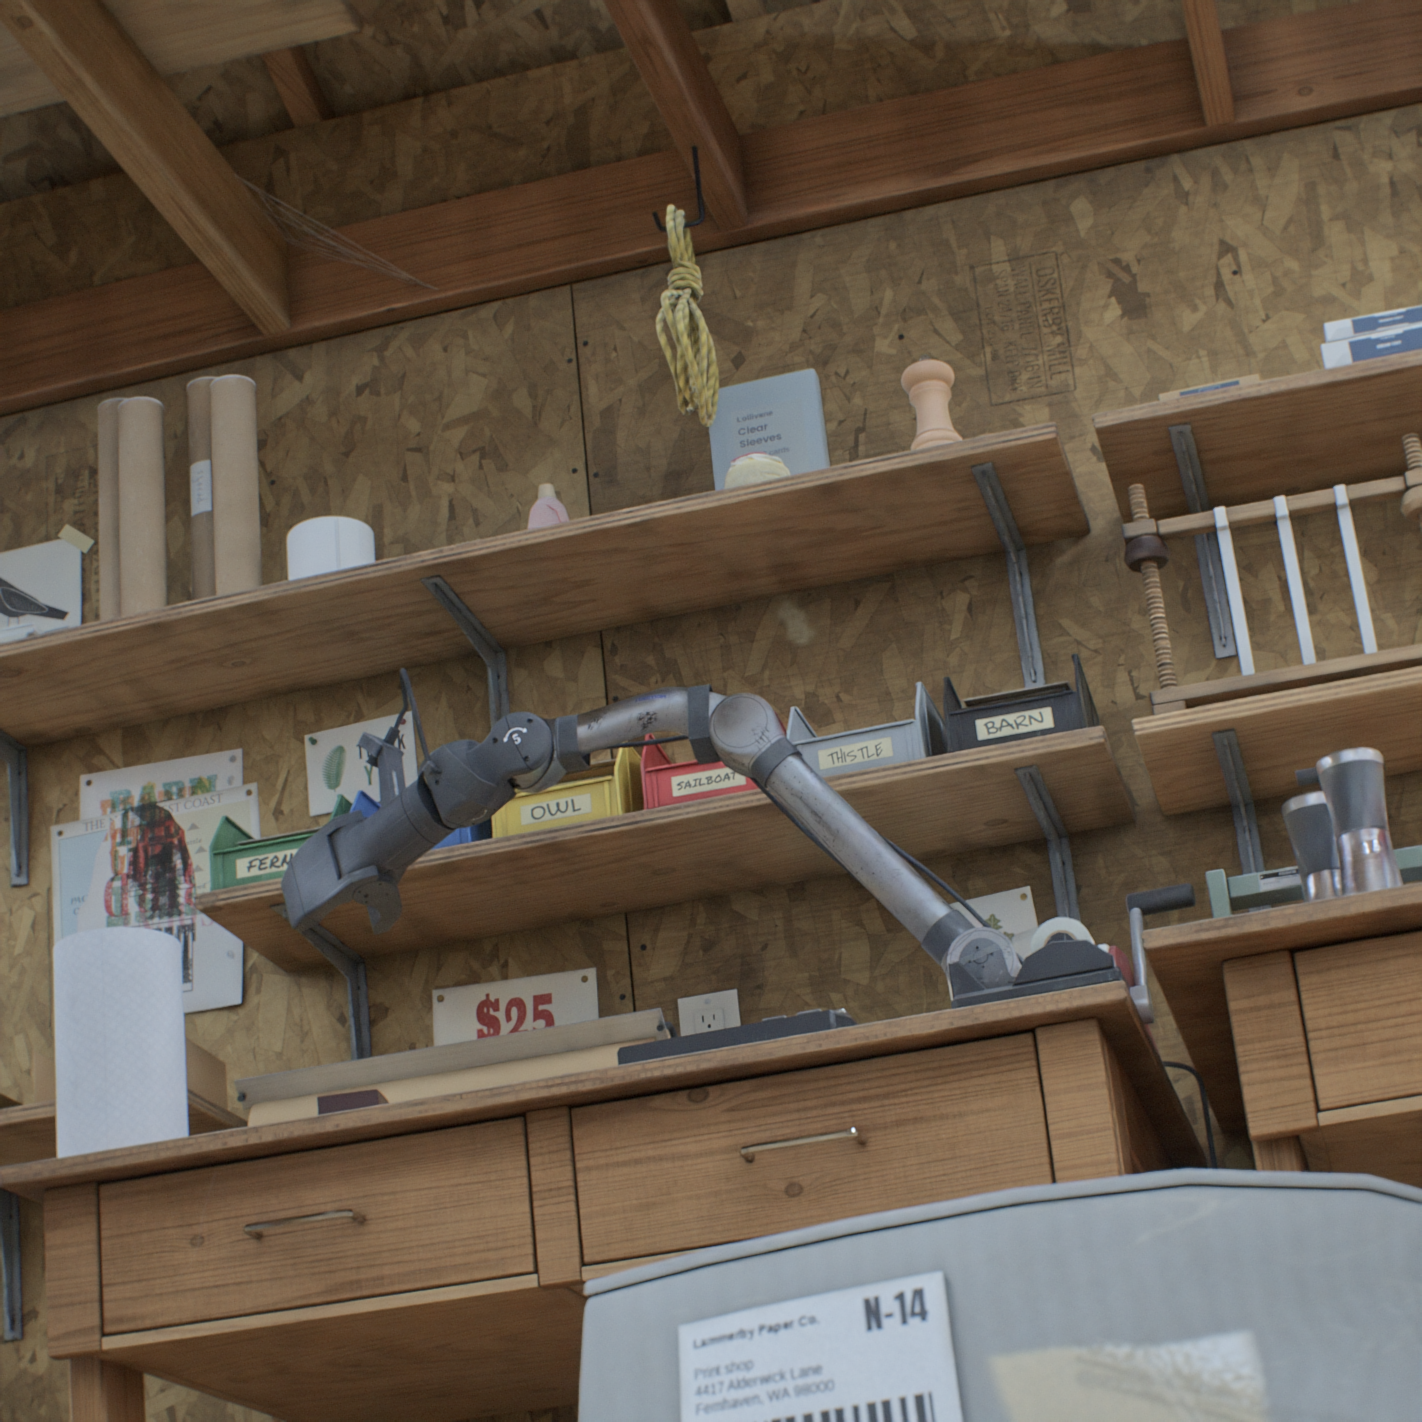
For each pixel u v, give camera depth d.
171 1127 2.693
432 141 3.749
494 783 2.860
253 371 3.698
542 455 3.553
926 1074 2.480
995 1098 2.459
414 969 3.374
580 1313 2.630
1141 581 3.310
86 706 3.501
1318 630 3.240
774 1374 0.704
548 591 3.338
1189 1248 0.681
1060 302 3.450
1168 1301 0.679
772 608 3.411
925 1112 2.470
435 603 3.336
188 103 3.834
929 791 3.065
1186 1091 3.110
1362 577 3.021
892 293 3.509
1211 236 3.430
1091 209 3.480
